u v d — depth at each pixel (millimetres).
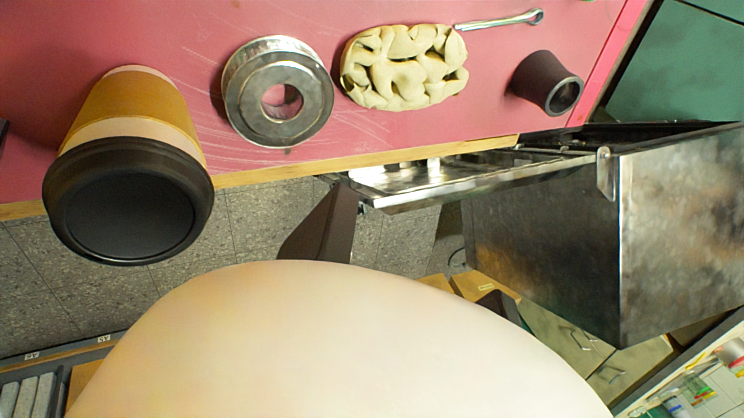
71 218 167
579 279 1112
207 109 268
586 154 965
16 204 289
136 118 181
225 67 252
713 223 1057
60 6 206
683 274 1055
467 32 296
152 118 185
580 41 337
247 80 241
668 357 1676
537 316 2394
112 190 166
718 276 1099
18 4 201
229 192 1381
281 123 267
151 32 227
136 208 175
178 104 217
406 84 282
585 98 386
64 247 1303
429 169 1290
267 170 343
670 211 1001
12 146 242
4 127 222
